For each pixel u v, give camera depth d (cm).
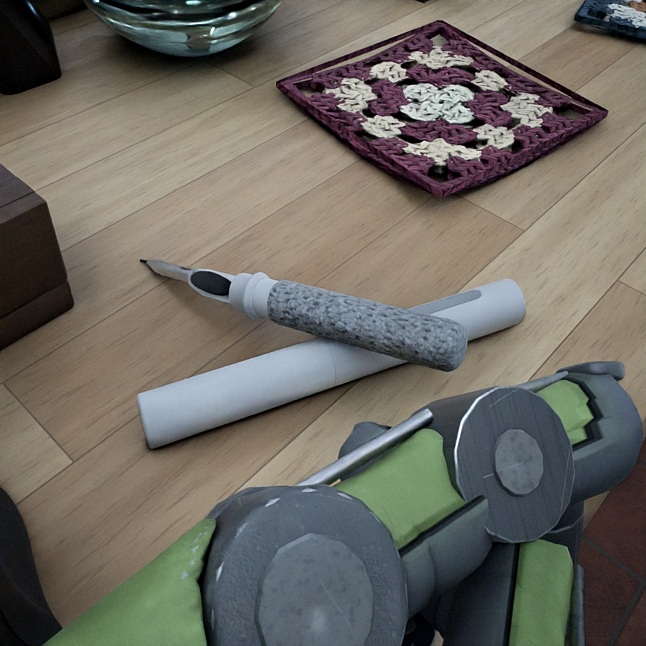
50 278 23.2
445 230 28.4
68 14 41.9
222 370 20.8
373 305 20.3
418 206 29.5
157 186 29.9
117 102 34.8
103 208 28.7
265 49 39.6
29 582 16.6
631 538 114.7
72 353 23.1
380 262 26.9
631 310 25.5
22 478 19.8
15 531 17.7
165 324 24.2
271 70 37.8
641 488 121.4
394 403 22.1
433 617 12.9
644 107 36.3
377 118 33.7
